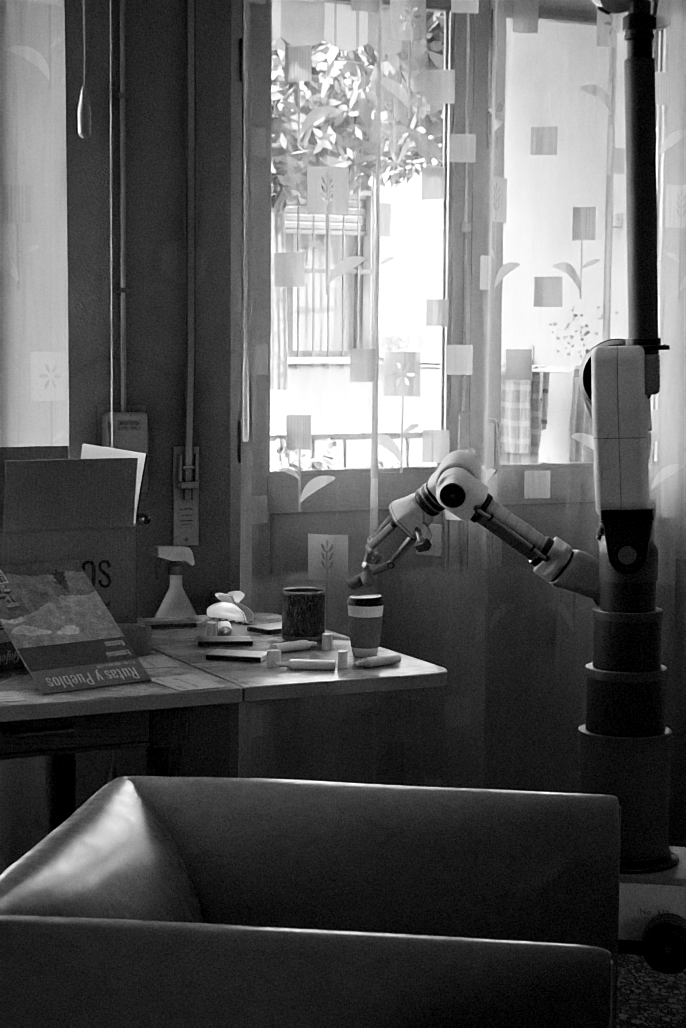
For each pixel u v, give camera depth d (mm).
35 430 3950
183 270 4268
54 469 3521
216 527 4354
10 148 3887
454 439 4619
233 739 4438
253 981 2012
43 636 3262
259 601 4255
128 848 2442
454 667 4385
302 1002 2006
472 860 2565
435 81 4286
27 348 3929
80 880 2279
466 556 4661
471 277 4597
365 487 4530
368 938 2009
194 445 4315
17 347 3923
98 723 3242
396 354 4393
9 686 3241
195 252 4240
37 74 3886
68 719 3219
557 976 1973
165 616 4232
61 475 3530
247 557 4208
